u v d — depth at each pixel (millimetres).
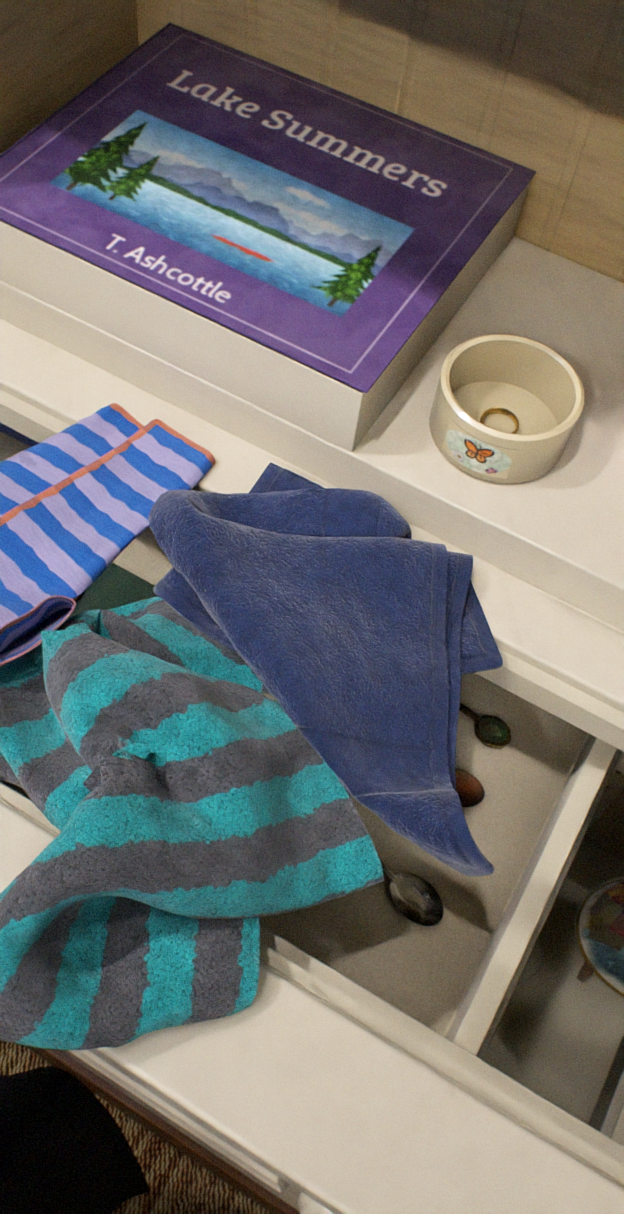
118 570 658
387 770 460
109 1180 723
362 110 601
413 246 542
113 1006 385
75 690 414
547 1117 420
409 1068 402
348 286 522
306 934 551
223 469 551
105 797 385
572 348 575
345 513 518
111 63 646
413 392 549
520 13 527
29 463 529
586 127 552
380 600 494
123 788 391
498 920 562
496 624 512
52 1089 445
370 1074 400
